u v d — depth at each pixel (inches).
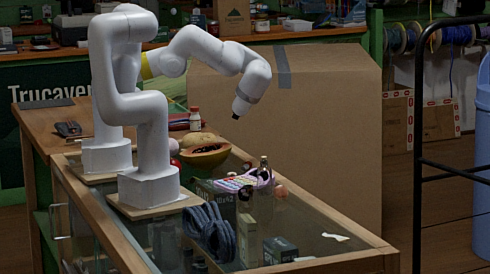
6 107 209.32
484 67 169.98
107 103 86.90
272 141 170.05
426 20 254.02
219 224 75.08
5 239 191.08
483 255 171.87
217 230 75.54
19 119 137.34
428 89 259.83
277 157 170.76
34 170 148.21
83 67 213.50
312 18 261.67
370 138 169.82
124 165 103.21
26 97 210.41
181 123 126.65
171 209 89.18
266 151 170.50
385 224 192.88
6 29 216.58
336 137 169.81
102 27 86.58
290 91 167.82
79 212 97.19
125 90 92.22
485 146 167.34
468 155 244.46
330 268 75.97
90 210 91.42
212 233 75.51
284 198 92.71
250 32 225.92
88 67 213.90
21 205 213.61
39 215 146.84
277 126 169.37
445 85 261.50
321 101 168.23
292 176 171.60
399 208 202.91
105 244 84.79
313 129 169.47
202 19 221.79
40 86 210.98
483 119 166.97
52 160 112.01
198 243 80.26
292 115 168.87
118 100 87.25
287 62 178.23
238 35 225.17
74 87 213.75
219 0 221.93
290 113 168.78
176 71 101.66
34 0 293.26
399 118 245.16
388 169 233.66
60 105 142.82
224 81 167.47
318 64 174.92
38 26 286.99
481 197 170.31
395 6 249.81
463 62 261.96
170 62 101.33
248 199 92.57
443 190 214.84
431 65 258.52
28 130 128.04
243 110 105.17
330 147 170.26
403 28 242.20
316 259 76.64
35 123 131.32
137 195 89.45
